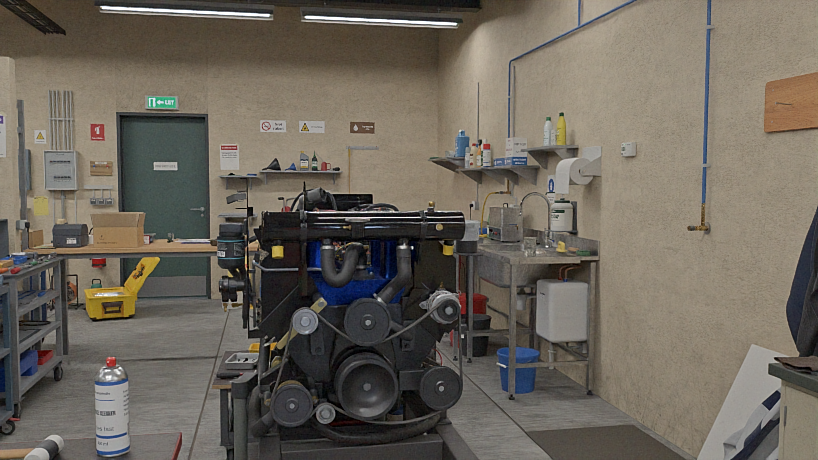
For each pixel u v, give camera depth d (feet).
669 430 12.482
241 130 27.343
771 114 9.806
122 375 4.884
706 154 11.242
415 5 22.465
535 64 18.429
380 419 9.321
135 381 16.176
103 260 26.237
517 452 11.963
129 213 17.328
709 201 11.290
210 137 27.139
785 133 9.630
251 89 27.317
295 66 27.580
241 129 27.341
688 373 11.902
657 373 12.845
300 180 27.898
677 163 12.152
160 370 17.125
